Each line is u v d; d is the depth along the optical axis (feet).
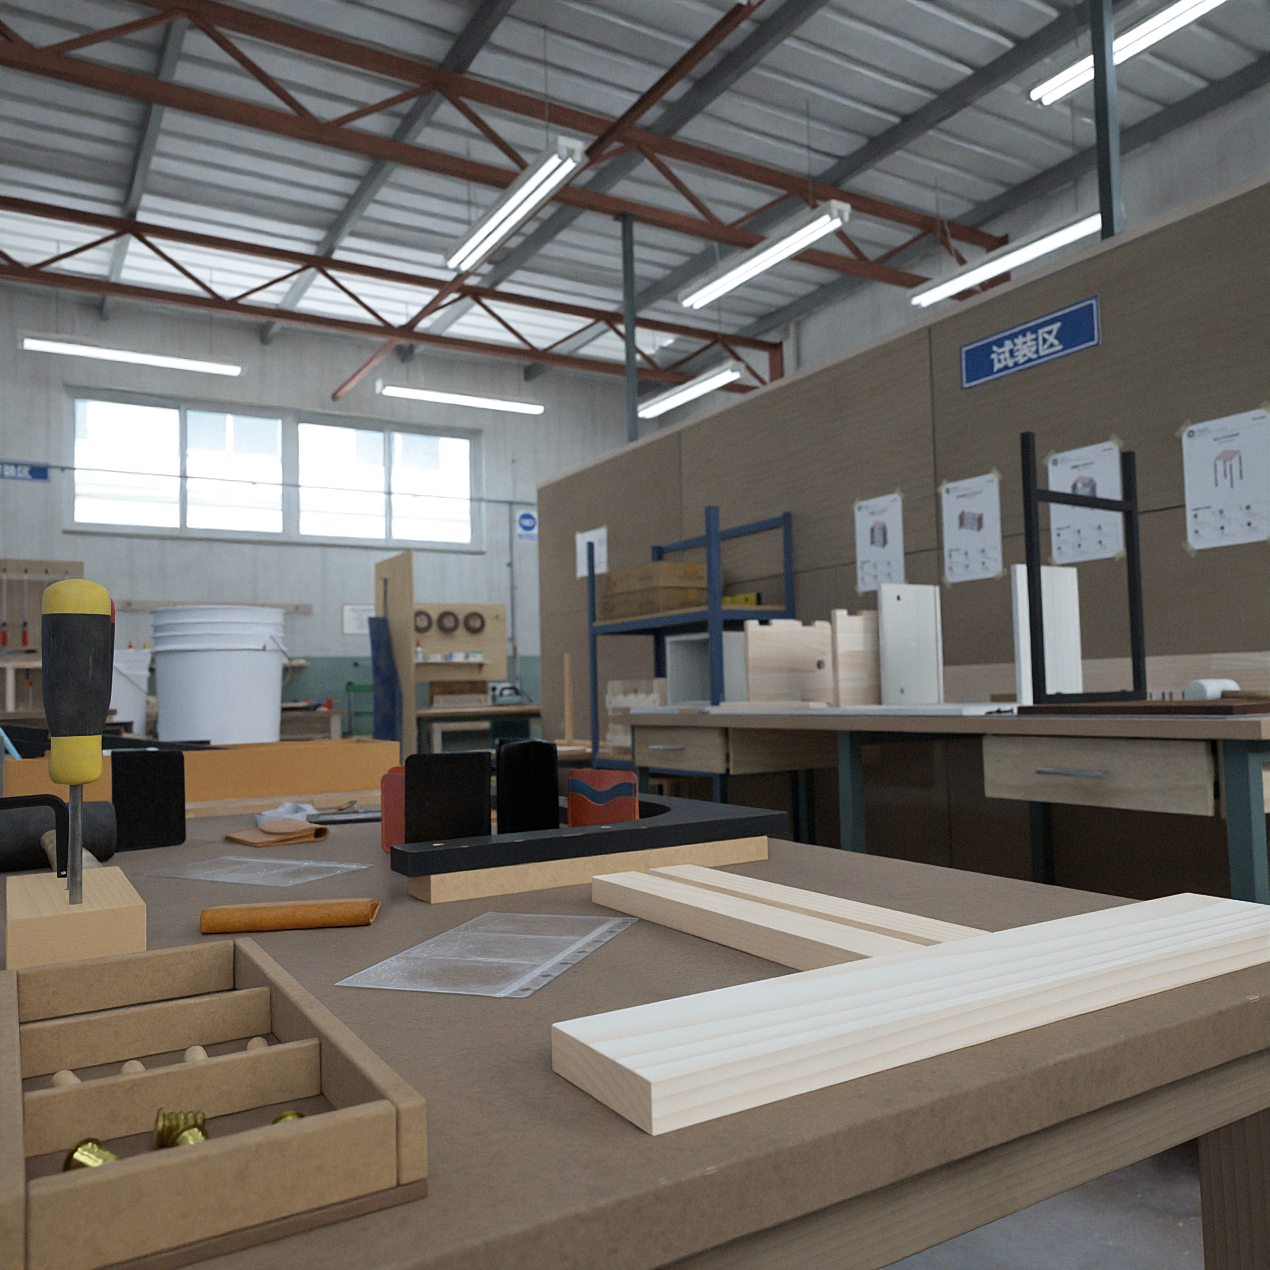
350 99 15.848
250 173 17.929
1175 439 8.354
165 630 7.863
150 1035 1.381
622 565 15.835
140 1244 0.874
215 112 12.927
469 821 2.766
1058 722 6.167
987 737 6.735
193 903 2.521
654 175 18.252
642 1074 1.148
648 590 13.107
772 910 1.982
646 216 16.094
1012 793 6.567
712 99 15.376
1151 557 8.524
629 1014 1.364
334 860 3.140
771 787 12.732
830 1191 1.129
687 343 27.090
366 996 1.689
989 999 1.403
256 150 17.242
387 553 26.561
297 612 25.257
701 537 13.963
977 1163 1.397
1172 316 8.381
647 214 16.106
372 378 26.625
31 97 15.593
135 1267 0.871
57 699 1.718
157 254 18.960
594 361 23.457
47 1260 0.840
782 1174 1.098
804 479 12.232
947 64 15.234
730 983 1.708
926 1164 1.203
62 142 16.699
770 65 15.270
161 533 24.134
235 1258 0.903
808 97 15.976
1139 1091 1.411
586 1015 1.558
